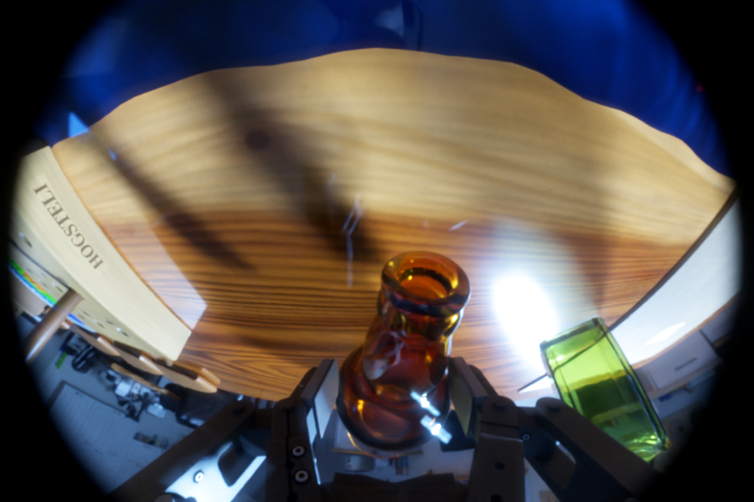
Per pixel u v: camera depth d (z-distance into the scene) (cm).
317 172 7.0
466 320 12.9
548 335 15.1
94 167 6.0
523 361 19.0
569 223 7.8
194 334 17.3
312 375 9.5
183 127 5.6
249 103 5.4
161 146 5.9
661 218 7.0
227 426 5.1
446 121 5.7
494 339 14.9
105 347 29.9
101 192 7.0
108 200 7.3
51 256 5.7
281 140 6.2
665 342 22.4
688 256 8.3
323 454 251.3
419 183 7.1
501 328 13.8
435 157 6.5
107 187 6.8
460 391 8.2
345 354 16.9
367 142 6.3
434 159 6.6
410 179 7.1
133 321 10.8
